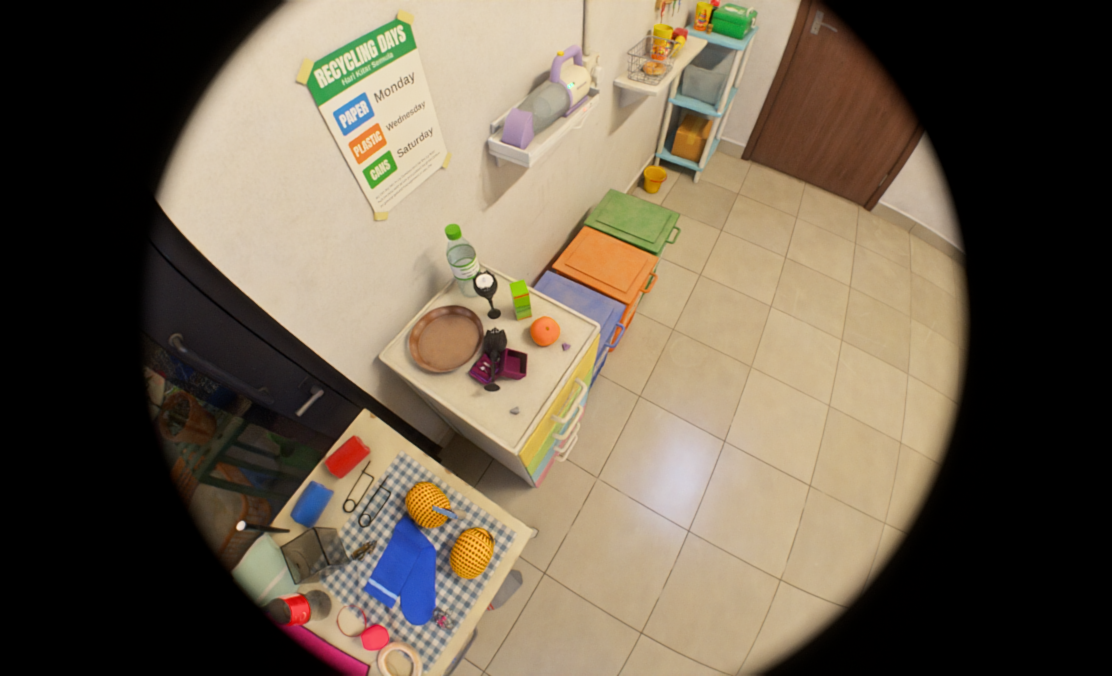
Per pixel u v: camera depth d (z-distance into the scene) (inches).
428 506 24.35
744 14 62.93
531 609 46.52
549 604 46.84
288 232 21.21
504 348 31.83
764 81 80.18
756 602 45.67
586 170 58.87
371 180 24.82
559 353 32.81
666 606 46.25
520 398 30.65
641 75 52.67
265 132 17.23
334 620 22.27
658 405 61.83
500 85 31.85
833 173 86.86
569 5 34.23
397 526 25.42
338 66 18.74
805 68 72.77
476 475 56.32
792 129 84.97
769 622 43.96
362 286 28.86
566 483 55.55
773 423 59.56
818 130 81.42
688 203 88.24
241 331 22.23
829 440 57.53
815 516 51.36
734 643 42.91
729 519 52.02
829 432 58.25
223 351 21.53
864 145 77.19
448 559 24.84
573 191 58.15
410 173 27.60
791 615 44.08
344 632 21.87
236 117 15.46
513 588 47.82
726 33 64.58
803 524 50.89
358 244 26.62
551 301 35.47
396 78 22.40
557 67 32.62
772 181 93.09
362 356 32.50
